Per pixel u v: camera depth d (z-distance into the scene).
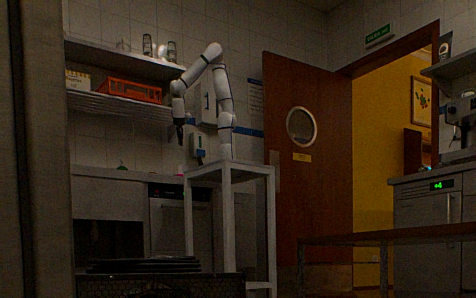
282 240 3.916
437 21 3.435
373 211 4.899
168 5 3.465
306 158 4.029
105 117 3.234
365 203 4.821
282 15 4.086
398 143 5.086
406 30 3.674
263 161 4.039
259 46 3.959
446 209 2.786
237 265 3.511
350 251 4.403
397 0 3.728
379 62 3.996
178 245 2.965
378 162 4.910
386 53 3.840
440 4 3.420
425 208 2.905
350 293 2.315
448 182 2.760
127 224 3.187
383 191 4.978
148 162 3.431
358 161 4.732
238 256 3.513
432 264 2.887
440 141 3.484
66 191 0.602
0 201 0.559
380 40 3.841
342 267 4.348
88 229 2.982
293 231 3.982
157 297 0.773
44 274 0.591
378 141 4.894
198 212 3.038
